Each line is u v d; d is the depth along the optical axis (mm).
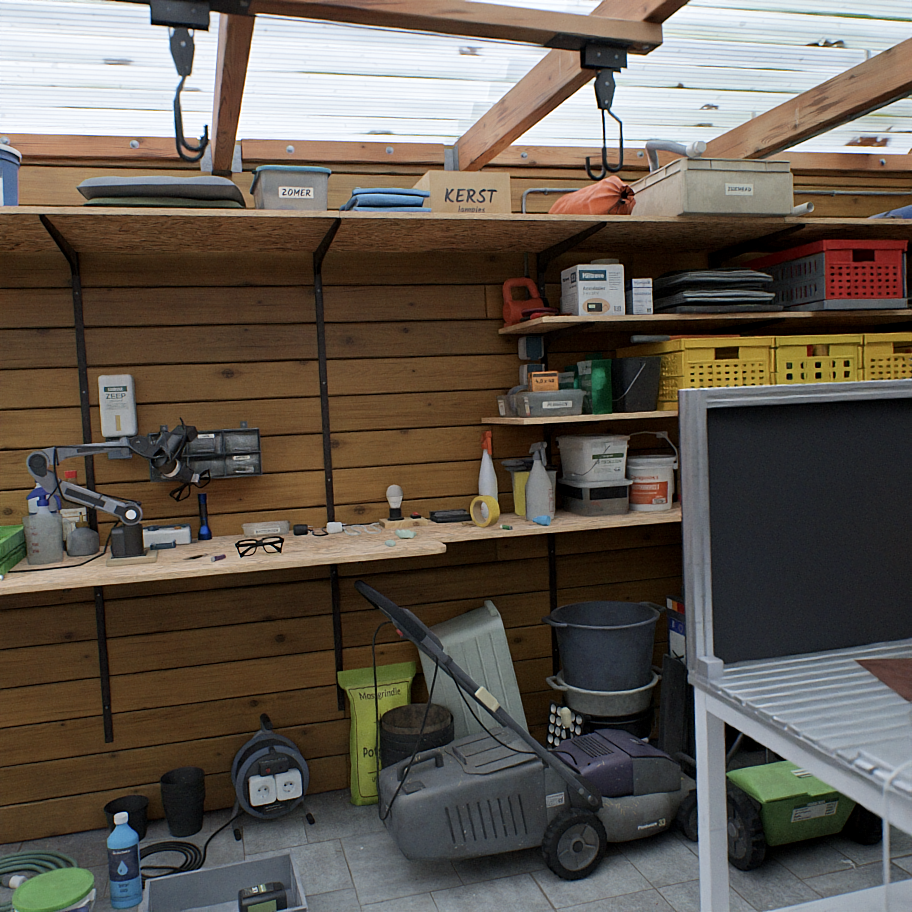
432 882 2528
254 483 3018
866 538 1959
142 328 2896
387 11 1685
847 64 2625
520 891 2462
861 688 1688
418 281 3138
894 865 2508
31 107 2649
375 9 1675
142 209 2343
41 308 2811
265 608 3048
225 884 2441
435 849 2411
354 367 3092
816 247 3011
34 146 2756
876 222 2972
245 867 2456
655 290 3090
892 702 1607
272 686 3068
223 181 2443
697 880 2476
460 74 2498
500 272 3220
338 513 3101
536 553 3311
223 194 2466
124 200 2393
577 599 3366
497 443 3249
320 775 3129
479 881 2523
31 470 2397
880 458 1958
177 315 2924
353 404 3098
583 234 2857
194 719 3002
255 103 2674
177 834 2860
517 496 3148
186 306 2930
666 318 2903
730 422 1854
